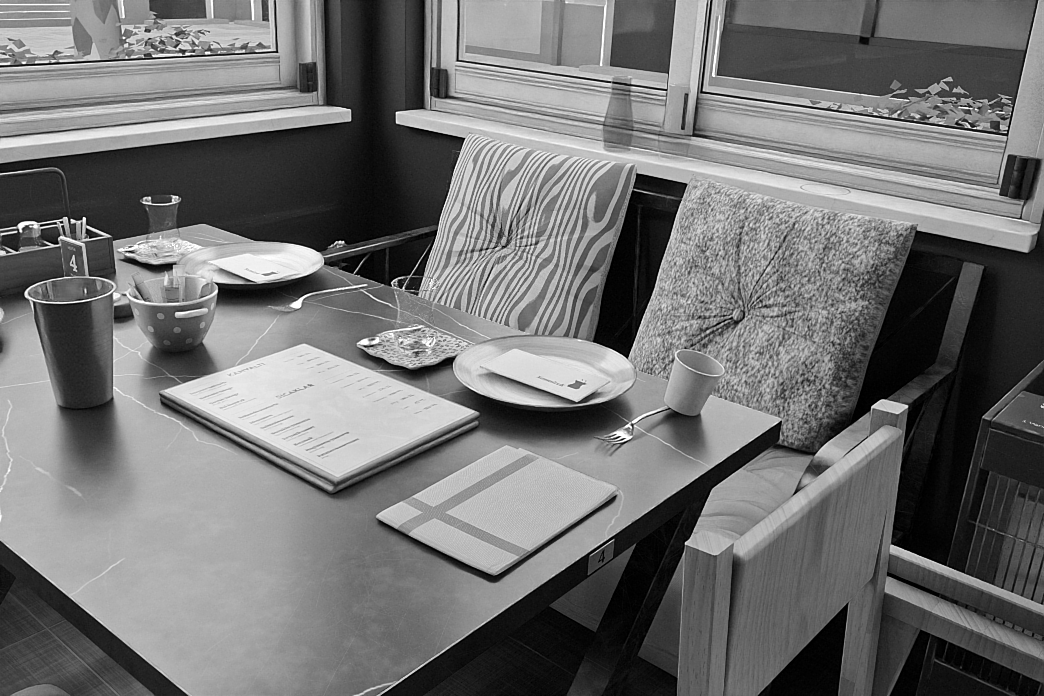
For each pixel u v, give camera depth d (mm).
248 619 811
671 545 1145
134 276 1326
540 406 1150
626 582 1149
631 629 1125
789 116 1952
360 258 2681
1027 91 1667
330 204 2552
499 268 2071
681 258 1835
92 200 2072
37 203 1988
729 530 1464
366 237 2677
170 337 1298
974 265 1654
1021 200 1672
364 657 774
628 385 1224
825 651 1965
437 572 883
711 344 1778
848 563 831
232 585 852
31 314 1426
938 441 1808
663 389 1276
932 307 1754
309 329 1418
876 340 1837
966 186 1744
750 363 1712
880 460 819
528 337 1358
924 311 1765
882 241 1636
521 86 2319
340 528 942
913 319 1781
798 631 780
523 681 1847
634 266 2154
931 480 1835
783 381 1669
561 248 2001
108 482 1002
